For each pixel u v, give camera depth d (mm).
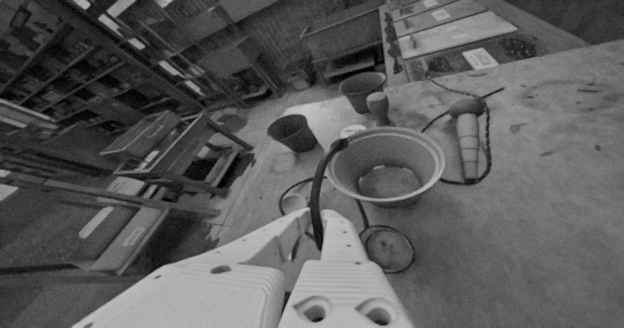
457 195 234
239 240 72
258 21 2187
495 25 618
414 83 419
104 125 4660
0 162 882
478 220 209
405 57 694
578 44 461
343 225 80
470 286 178
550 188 205
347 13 1857
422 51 679
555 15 674
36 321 1428
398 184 271
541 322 150
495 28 607
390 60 755
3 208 793
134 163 1439
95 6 2147
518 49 501
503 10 695
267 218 318
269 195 352
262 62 2586
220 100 3336
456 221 216
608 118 230
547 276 165
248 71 2895
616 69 268
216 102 3343
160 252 1434
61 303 1459
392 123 337
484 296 170
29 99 4244
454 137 291
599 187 191
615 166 197
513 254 181
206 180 1542
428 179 209
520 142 249
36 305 1549
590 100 253
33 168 3117
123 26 2342
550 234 181
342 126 410
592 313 144
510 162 237
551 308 153
